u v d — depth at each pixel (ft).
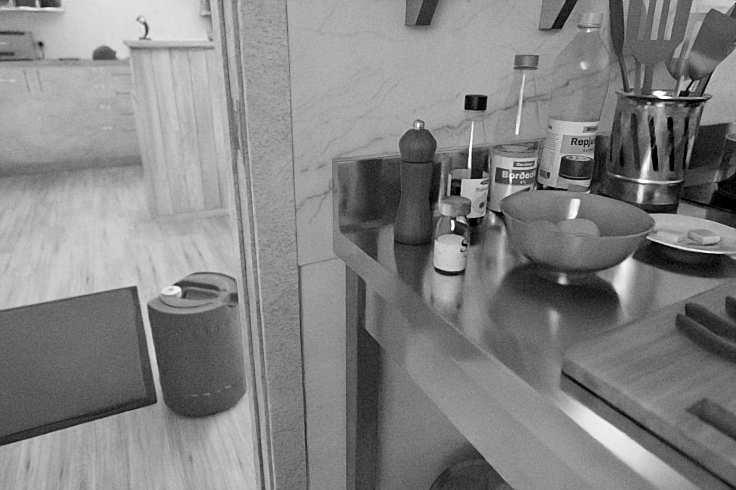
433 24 2.262
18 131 13.236
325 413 2.828
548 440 1.279
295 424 2.704
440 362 1.795
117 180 13.399
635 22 2.360
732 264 2.033
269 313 2.388
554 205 2.161
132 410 5.242
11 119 13.078
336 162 2.212
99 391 5.491
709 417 1.182
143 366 5.920
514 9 2.430
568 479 1.311
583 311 1.666
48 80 13.147
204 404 5.077
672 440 1.113
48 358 6.031
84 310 7.086
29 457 4.645
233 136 2.198
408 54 2.258
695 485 1.020
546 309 1.675
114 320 6.849
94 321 6.817
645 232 1.708
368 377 2.535
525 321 1.603
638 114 2.531
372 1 2.099
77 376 5.727
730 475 1.017
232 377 5.168
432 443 3.362
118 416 5.157
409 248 2.143
